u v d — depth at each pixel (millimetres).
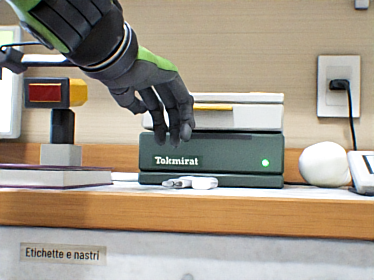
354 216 522
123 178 1022
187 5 1200
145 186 776
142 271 556
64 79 882
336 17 1155
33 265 572
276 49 1169
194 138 821
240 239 544
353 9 1151
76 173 652
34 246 573
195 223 542
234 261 544
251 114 814
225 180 812
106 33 563
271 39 1171
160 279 553
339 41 1152
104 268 562
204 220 541
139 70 605
